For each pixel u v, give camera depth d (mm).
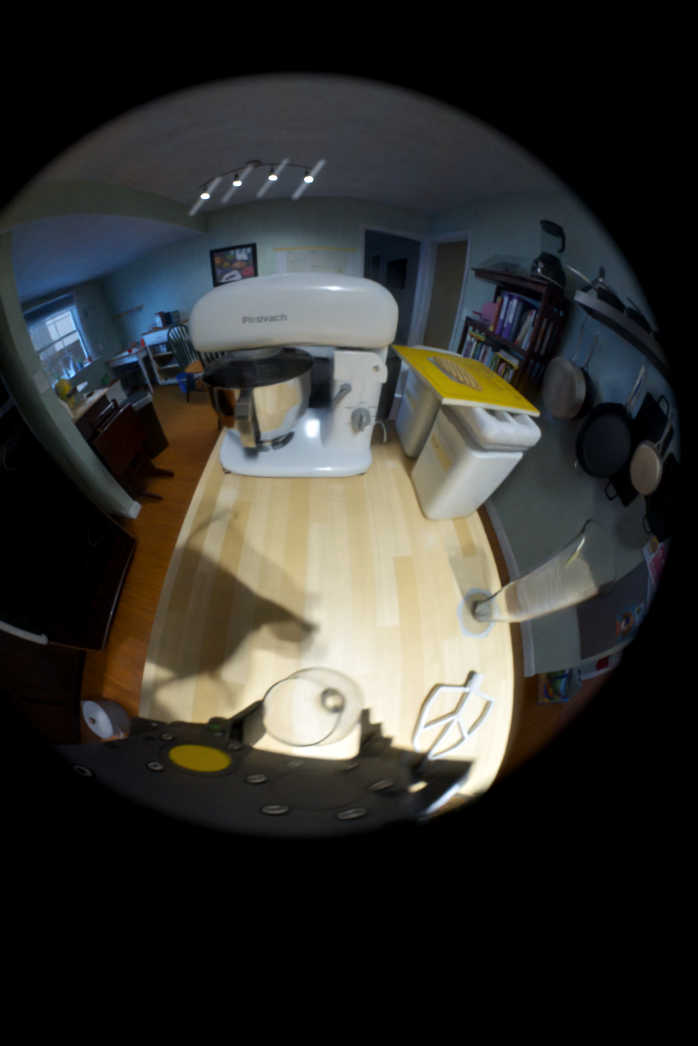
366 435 443
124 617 847
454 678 158
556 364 489
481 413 215
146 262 1779
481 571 278
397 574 308
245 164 603
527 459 911
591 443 350
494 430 198
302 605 286
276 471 444
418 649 212
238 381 501
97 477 1035
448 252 1330
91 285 1644
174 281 2064
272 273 2077
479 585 261
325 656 226
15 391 523
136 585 1016
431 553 325
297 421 421
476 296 1143
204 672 200
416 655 205
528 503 872
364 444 456
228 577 318
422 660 197
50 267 559
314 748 113
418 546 338
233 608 281
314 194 1241
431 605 259
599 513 316
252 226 1609
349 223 1527
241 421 319
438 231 1236
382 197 1111
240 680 197
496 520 1161
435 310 1969
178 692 167
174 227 1160
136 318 2387
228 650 231
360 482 451
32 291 651
